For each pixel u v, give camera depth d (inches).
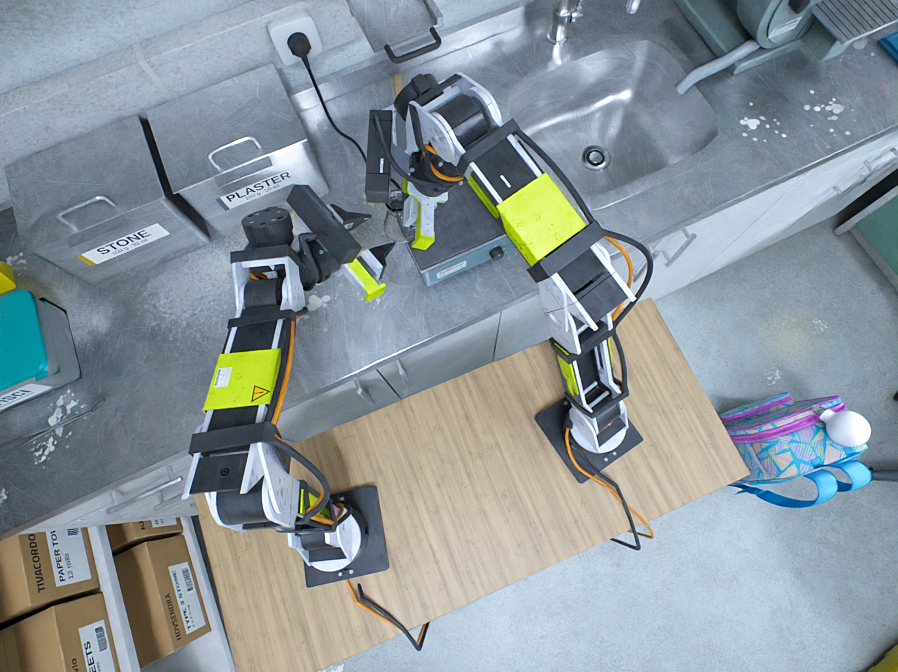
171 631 52.60
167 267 39.40
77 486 34.63
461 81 22.62
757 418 59.95
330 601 33.42
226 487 18.03
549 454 35.86
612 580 63.98
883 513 65.44
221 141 34.44
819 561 63.97
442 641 62.46
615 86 48.77
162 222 35.39
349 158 41.93
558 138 48.83
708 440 35.86
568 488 35.15
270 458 19.88
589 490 35.07
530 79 43.78
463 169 22.00
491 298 37.93
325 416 47.27
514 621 62.90
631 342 38.13
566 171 47.75
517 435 36.31
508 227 21.40
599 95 49.08
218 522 19.99
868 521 65.20
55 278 39.38
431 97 22.08
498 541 34.25
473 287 38.23
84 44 32.00
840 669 60.41
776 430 53.89
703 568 64.11
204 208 36.00
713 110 42.35
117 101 34.36
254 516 19.87
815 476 52.63
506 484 35.34
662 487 35.00
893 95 42.42
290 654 32.56
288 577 33.92
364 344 37.12
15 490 34.65
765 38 40.47
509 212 21.12
